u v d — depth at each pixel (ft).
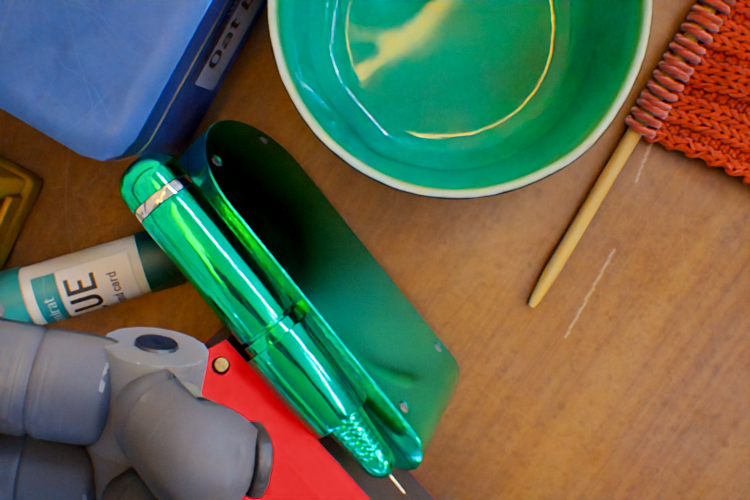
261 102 1.071
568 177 1.064
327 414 0.829
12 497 0.378
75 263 0.998
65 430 0.356
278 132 1.073
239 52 1.058
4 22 0.831
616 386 1.086
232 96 1.071
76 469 0.382
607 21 0.899
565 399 1.090
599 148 1.060
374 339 0.946
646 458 1.092
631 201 1.064
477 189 0.834
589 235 1.070
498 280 1.079
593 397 1.088
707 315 1.073
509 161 0.927
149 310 1.100
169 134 0.964
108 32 0.828
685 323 1.075
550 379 1.088
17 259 1.101
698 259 1.067
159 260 1.008
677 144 1.033
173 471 0.313
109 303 1.020
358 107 0.980
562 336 1.082
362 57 0.979
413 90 0.982
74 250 1.097
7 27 0.831
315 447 0.868
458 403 1.095
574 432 1.093
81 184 1.089
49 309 0.988
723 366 1.078
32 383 0.349
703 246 1.065
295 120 1.071
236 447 0.321
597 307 1.077
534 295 1.065
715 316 1.073
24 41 0.832
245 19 0.995
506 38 0.972
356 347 0.907
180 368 0.360
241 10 0.957
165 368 0.356
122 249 1.009
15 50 0.833
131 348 0.367
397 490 0.978
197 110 1.022
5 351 0.351
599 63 0.905
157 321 1.101
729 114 1.012
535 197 1.068
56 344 0.358
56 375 0.351
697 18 1.010
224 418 0.324
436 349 1.044
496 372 1.090
